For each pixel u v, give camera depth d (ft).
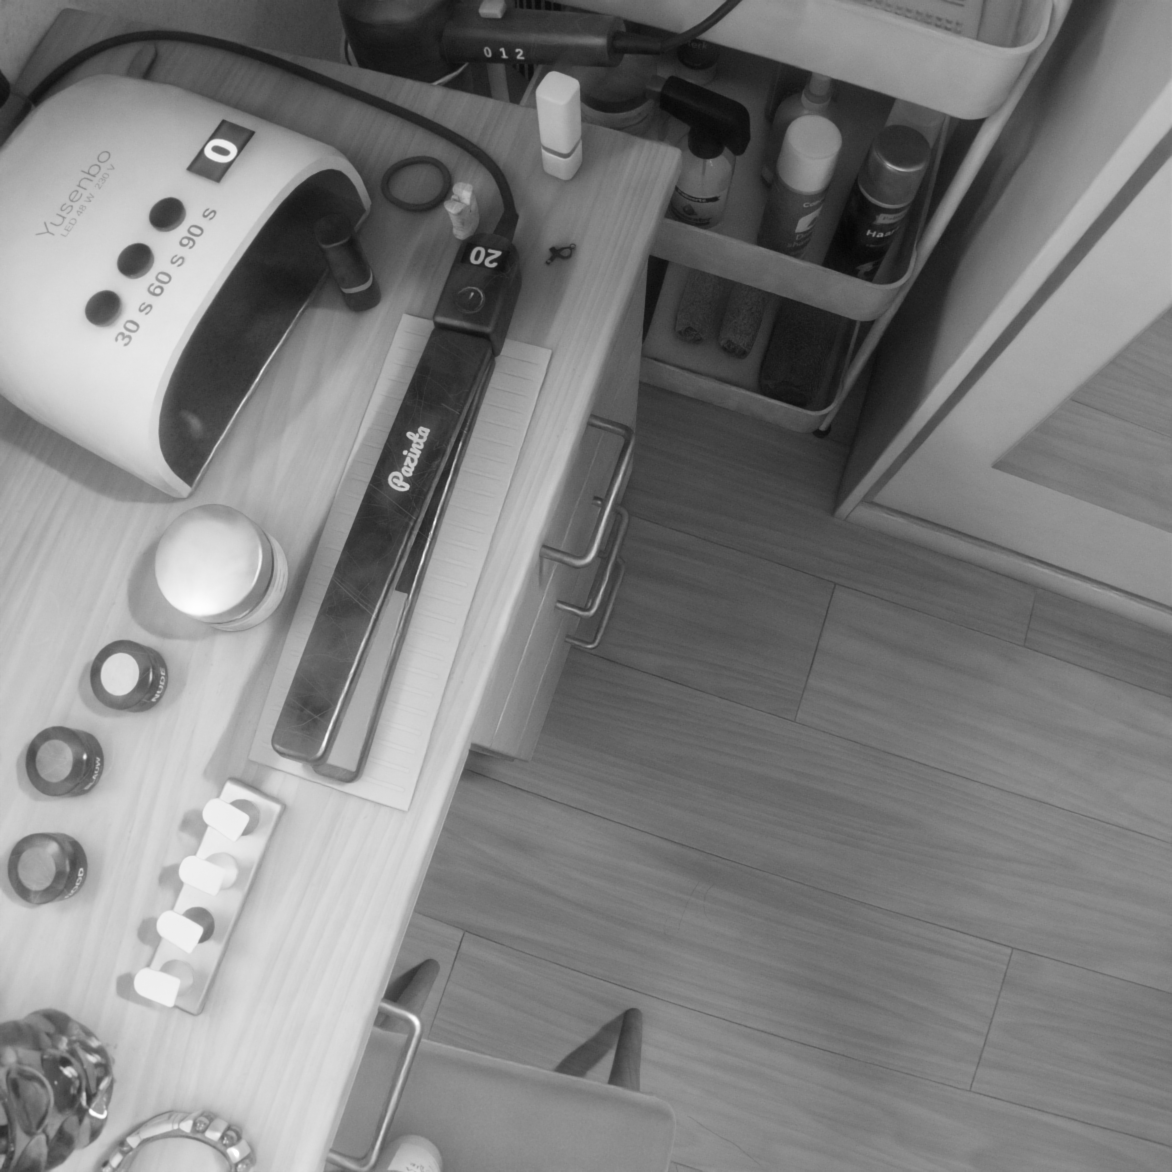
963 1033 3.753
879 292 2.827
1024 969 3.809
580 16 1.863
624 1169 2.333
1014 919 3.857
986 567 4.167
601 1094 2.433
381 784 1.583
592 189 1.844
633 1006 3.792
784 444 4.323
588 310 1.785
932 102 2.009
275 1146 1.457
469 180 1.850
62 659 1.639
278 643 1.647
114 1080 1.475
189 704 1.623
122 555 1.682
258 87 1.911
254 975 1.521
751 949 3.842
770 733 4.040
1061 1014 3.763
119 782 1.591
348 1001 1.513
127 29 1.956
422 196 1.843
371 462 1.708
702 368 4.077
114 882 1.553
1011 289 2.249
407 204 1.820
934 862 3.915
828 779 3.996
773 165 2.997
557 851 3.934
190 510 1.544
